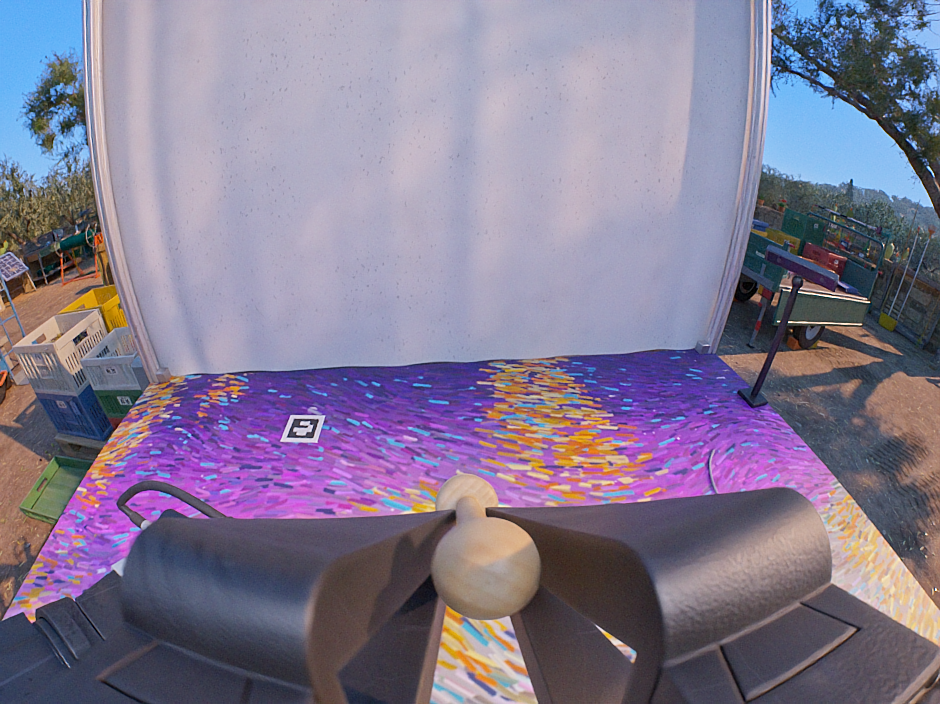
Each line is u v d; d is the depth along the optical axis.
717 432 0.595
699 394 0.699
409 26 0.435
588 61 0.497
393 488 0.496
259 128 0.482
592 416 0.643
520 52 0.484
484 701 0.250
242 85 0.432
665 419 0.632
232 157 0.498
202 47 0.368
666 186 0.639
